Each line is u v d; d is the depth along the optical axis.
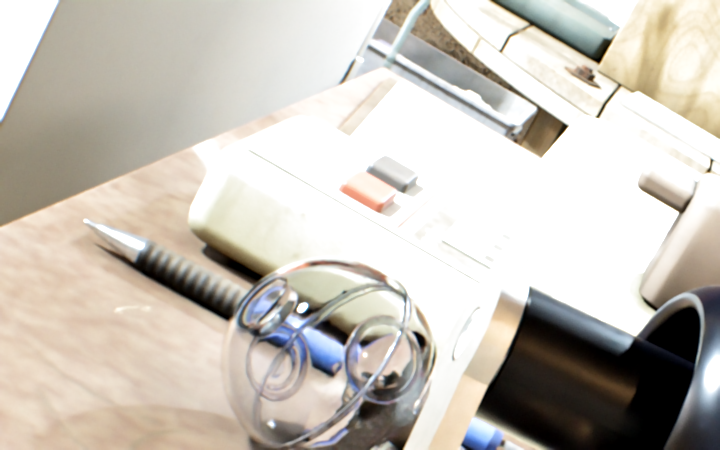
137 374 0.433
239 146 0.528
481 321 0.149
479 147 0.865
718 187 0.555
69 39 1.747
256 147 0.532
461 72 4.239
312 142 0.573
